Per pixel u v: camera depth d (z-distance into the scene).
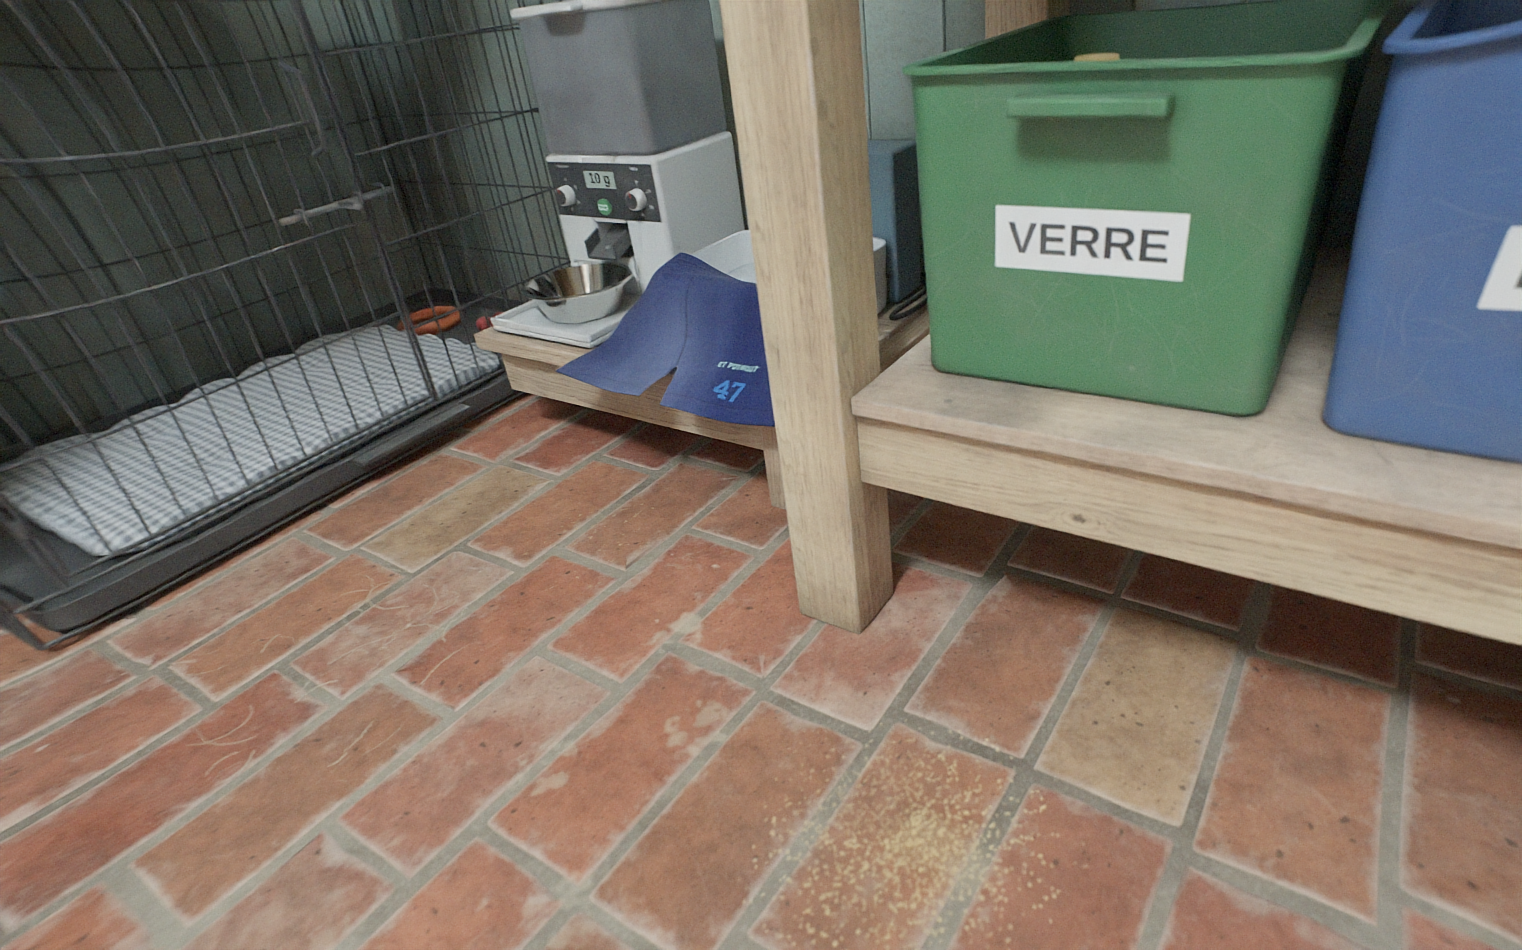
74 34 1.312
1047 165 0.579
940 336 0.695
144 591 0.973
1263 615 0.780
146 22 1.365
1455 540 0.498
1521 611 0.499
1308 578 0.560
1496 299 0.480
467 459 1.219
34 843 0.717
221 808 0.714
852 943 0.561
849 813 0.647
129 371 1.405
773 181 0.617
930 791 0.656
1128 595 0.821
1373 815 0.598
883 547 0.813
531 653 0.845
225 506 1.090
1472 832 0.584
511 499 1.105
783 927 0.576
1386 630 0.744
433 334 1.621
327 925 0.611
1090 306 0.614
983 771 0.667
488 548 1.012
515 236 1.693
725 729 0.733
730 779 0.685
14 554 1.079
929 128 0.611
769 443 0.970
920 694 0.742
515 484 1.139
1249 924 0.542
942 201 0.634
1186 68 0.505
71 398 1.354
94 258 1.359
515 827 0.668
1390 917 0.542
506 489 1.129
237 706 0.822
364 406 1.269
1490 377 0.501
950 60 0.651
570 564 0.966
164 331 1.451
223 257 1.482
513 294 1.788
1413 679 0.697
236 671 0.866
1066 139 0.564
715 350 0.964
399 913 0.614
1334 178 0.739
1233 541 0.577
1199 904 0.556
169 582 0.996
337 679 0.840
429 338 1.506
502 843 0.659
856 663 0.781
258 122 1.502
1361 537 0.527
